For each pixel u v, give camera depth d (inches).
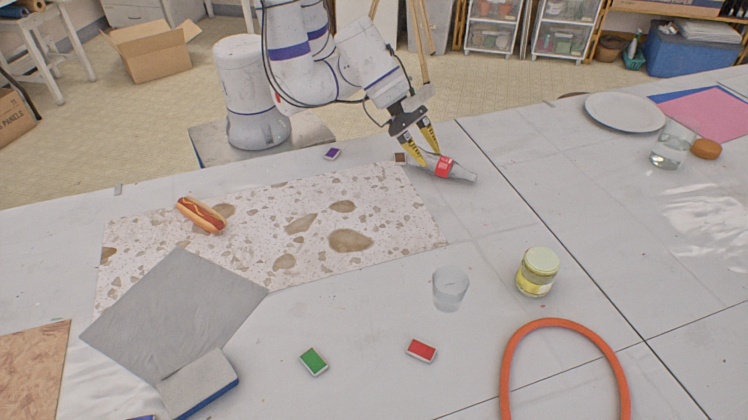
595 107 52.13
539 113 51.64
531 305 32.49
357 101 42.23
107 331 30.94
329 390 28.02
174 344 30.26
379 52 38.46
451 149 46.55
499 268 35.05
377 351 29.94
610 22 125.68
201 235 37.72
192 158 93.13
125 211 39.99
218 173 43.87
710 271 34.60
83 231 38.18
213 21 149.11
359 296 33.20
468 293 33.32
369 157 45.60
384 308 32.40
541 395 27.63
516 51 130.31
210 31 142.79
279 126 51.87
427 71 113.28
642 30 124.99
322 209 39.97
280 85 39.61
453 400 27.46
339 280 34.26
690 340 30.23
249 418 26.73
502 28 134.10
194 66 124.48
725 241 36.90
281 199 40.97
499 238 37.35
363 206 40.23
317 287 33.79
